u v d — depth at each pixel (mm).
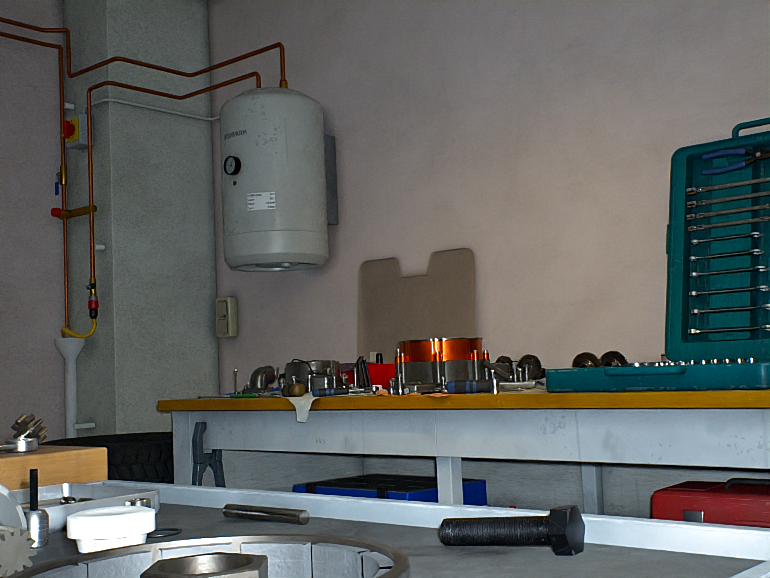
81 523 559
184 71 3735
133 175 3524
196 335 3673
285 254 3112
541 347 2816
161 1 3683
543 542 534
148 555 360
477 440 2073
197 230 3717
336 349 3343
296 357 3468
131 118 3538
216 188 3783
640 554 523
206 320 3714
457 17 3050
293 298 3487
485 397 2009
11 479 859
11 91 3507
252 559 321
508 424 2024
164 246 3599
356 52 3325
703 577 464
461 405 2047
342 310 3330
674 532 530
